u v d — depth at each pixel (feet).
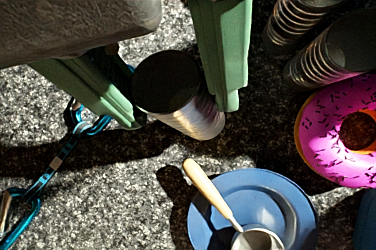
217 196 0.641
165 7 0.719
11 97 0.812
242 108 0.703
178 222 0.752
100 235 0.794
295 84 0.624
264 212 0.697
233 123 0.709
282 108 0.687
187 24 0.712
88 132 0.739
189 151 0.733
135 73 0.369
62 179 0.802
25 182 0.823
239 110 0.705
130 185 0.768
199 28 0.209
